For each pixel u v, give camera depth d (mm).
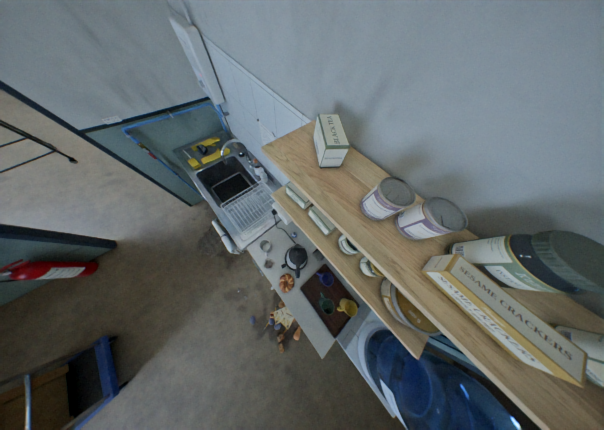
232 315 1524
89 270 1572
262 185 1276
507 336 228
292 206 647
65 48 797
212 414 1237
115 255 1702
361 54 311
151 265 1679
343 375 1392
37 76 805
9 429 936
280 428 1231
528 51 194
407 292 272
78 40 802
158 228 1872
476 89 232
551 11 176
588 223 236
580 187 222
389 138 361
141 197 2048
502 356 242
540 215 261
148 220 1909
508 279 230
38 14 723
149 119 1126
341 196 357
